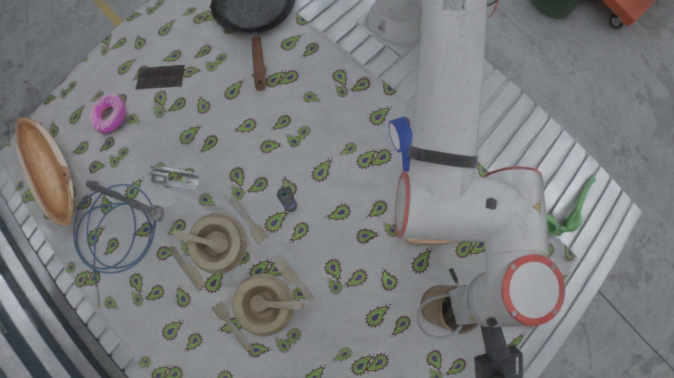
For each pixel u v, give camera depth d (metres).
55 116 0.881
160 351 0.761
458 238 0.443
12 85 1.750
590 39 1.902
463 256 0.828
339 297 0.803
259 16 0.949
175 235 0.765
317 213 0.842
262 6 0.956
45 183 0.821
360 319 0.793
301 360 0.770
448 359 0.776
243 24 0.942
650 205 1.683
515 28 1.888
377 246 0.829
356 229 0.837
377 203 0.851
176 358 0.759
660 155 1.752
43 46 1.811
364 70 0.925
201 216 0.833
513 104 0.931
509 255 0.414
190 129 0.879
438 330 0.791
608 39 1.912
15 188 0.832
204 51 0.929
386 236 0.835
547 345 0.785
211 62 0.921
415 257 0.826
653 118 1.803
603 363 1.497
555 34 1.894
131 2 1.876
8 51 1.803
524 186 0.432
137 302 0.784
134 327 0.770
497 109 0.913
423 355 0.778
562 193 0.881
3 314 0.831
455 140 0.410
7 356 0.721
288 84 0.911
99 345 1.094
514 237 0.417
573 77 1.833
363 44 0.957
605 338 1.525
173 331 0.773
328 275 0.813
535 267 0.395
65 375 0.835
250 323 0.751
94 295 0.782
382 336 0.786
